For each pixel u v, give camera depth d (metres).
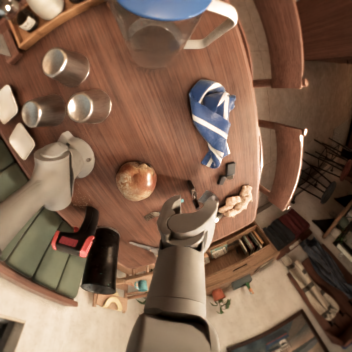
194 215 0.198
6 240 0.076
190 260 0.136
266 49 0.752
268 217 1.597
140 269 1.002
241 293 1.019
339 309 0.409
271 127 0.422
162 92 0.258
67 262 0.558
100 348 0.412
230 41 0.213
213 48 0.221
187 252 0.146
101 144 0.284
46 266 0.420
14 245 0.310
